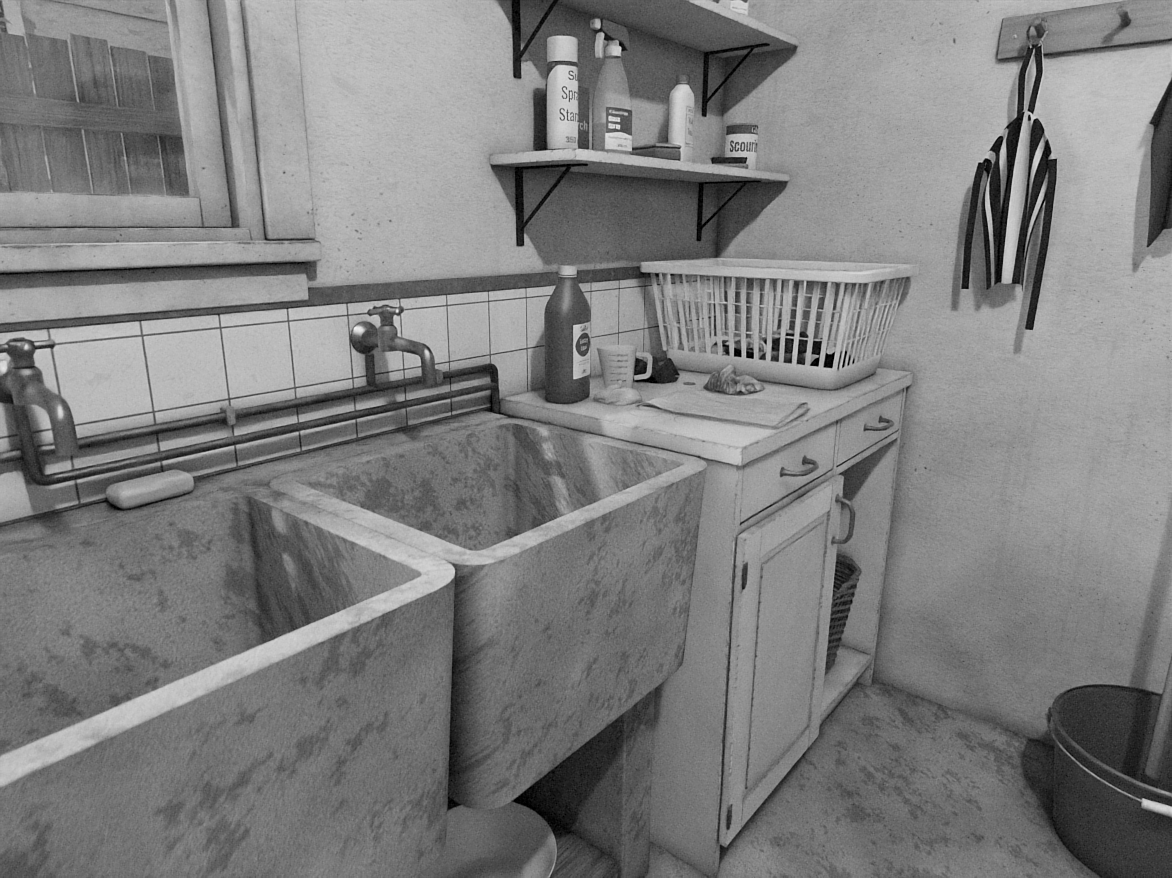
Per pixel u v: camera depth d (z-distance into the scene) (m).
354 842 0.793
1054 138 1.629
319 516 1.000
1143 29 1.488
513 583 0.902
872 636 2.077
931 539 1.966
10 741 0.902
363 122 1.262
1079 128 1.598
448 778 0.993
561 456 1.410
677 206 2.002
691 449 1.305
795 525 1.451
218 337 1.131
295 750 0.708
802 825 1.625
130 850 0.604
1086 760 1.470
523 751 0.993
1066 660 1.820
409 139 1.336
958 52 1.709
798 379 1.705
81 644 0.948
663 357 2.059
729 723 1.390
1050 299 1.692
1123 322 1.617
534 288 1.629
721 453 1.269
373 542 0.920
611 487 1.345
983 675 1.951
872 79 1.834
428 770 0.858
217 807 0.657
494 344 1.567
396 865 0.851
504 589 0.892
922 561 1.992
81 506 1.035
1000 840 1.588
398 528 0.963
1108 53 1.543
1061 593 1.797
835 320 1.926
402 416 1.417
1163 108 1.468
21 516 0.976
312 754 0.725
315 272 1.241
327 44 1.191
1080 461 1.718
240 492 1.087
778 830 1.611
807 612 1.586
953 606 1.964
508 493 1.502
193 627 1.054
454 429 1.427
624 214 1.836
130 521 0.980
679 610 1.248
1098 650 1.772
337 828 0.770
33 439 0.952
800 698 1.643
